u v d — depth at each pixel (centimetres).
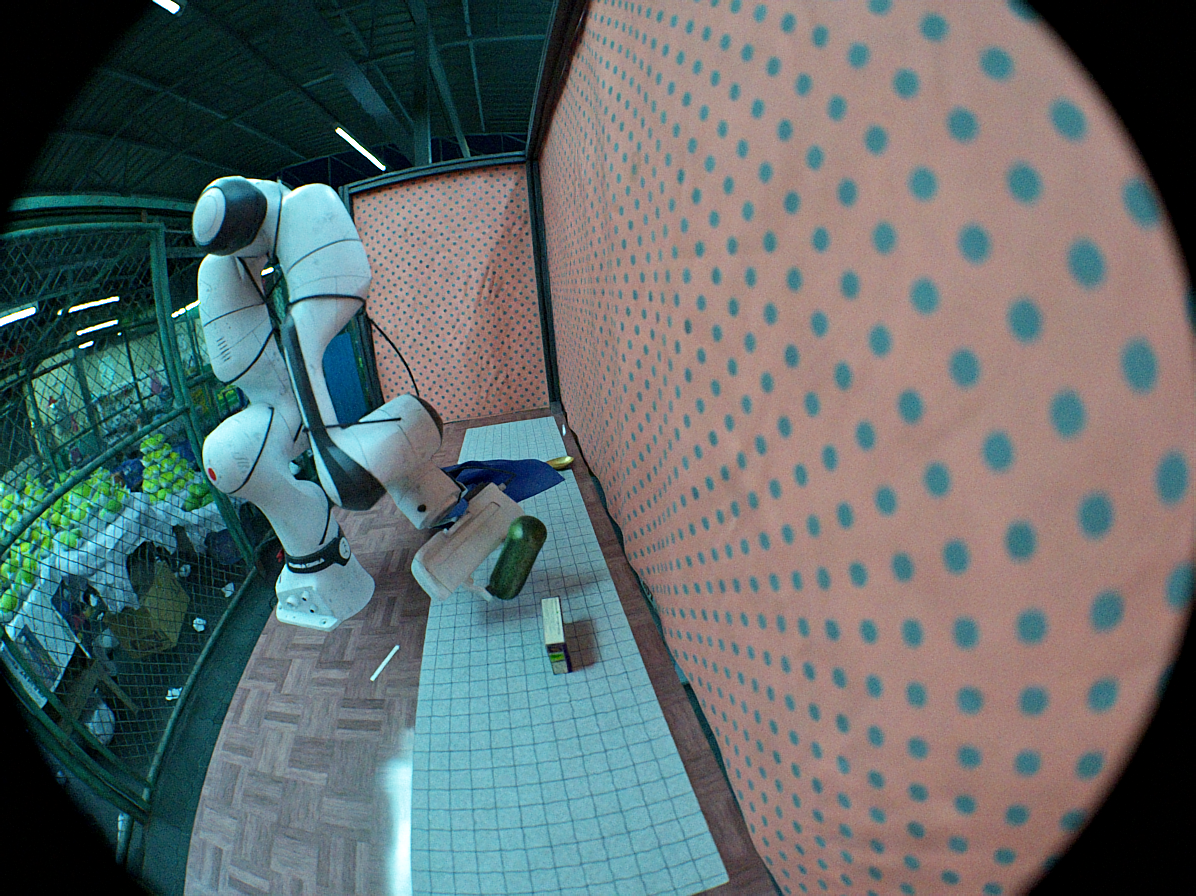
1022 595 6.0
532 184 110.0
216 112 193.5
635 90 28.5
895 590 12.4
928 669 9.7
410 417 44.5
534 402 147.6
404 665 46.8
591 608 56.7
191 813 34.6
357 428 40.9
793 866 15.3
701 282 27.1
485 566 67.2
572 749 35.5
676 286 31.1
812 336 17.0
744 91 14.9
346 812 24.4
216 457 33.7
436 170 100.3
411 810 26.6
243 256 32.5
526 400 146.5
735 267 22.6
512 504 59.5
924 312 9.7
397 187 102.9
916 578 11.2
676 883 19.2
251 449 37.8
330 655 46.7
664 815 26.8
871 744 11.9
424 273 119.0
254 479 38.7
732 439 27.6
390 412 43.6
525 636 52.2
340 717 36.9
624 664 46.6
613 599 58.1
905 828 7.6
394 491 50.7
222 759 24.0
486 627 53.9
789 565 21.6
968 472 8.8
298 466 186.3
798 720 19.1
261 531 205.1
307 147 433.7
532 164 106.9
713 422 30.0
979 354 7.7
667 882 19.5
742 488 27.0
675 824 25.7
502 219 116.8
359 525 81.3
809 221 14.8
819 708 17.1
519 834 25.5
